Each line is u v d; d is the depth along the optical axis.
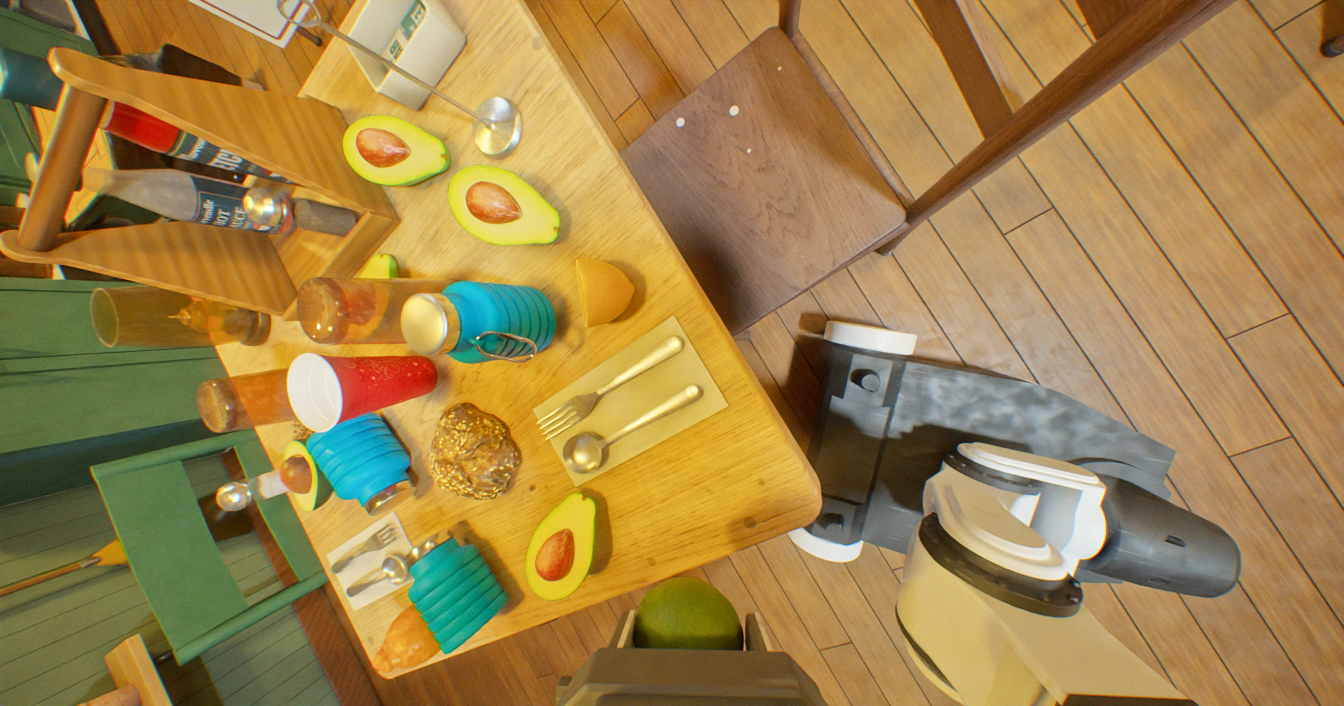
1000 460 0.628
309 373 0.367
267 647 1.690
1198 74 0.716
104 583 1.447
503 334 0.302
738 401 0.326
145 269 0.388
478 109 0.371
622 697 0.146
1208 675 0.811
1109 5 0.217
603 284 0.301
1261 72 0.688
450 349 0.287
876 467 0.818
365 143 0.362
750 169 0.575
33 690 1.239
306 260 0.485
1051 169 0.805
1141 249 0.772
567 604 0.417
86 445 1.295
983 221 0.855
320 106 0.422
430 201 0.415
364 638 0.555
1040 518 0.659
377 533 0.509
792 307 1.015
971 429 0.765
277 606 0.700
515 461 0.406
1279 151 0.692
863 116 0.909
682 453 0.349
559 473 0.399
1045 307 0.836
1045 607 0.332
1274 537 0.753
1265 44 0.682
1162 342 0.777
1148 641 0.840
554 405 0.388
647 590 1.274
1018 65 0.803
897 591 1.008
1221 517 0.777
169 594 0.627
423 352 0.280
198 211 0.402
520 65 0.358
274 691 1.642
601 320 0.316
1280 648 0.767
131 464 0.652
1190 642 0.816
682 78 1.041
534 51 0.352
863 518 0.840
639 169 0.633
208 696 1.503
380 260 0.426
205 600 0.651
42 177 0.297
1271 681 0.778
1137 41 0.203
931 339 0.916
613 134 1.126
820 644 1.096
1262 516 0.755
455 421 0.409
